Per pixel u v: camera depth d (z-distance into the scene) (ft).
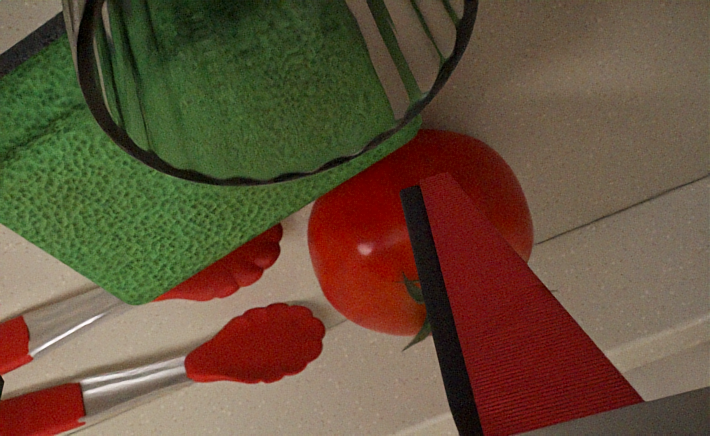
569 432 0.255
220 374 1.353
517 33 1.178
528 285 0.312
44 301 1.303
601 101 1.280
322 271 1.201
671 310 1.338
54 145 0.957
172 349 1.422
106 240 1.044
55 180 0.977
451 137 1.184
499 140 1.287
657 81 1.278
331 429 1.386
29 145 0.975
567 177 1.361
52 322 1.254
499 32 1.171
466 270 0.326
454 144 1.175
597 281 1.384
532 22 1.172
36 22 1.033
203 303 1.372
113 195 1.005
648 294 1.357
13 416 1.360
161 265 1.086
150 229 1.047
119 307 1.233
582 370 0.279
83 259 1.055
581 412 0.268
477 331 0.303
